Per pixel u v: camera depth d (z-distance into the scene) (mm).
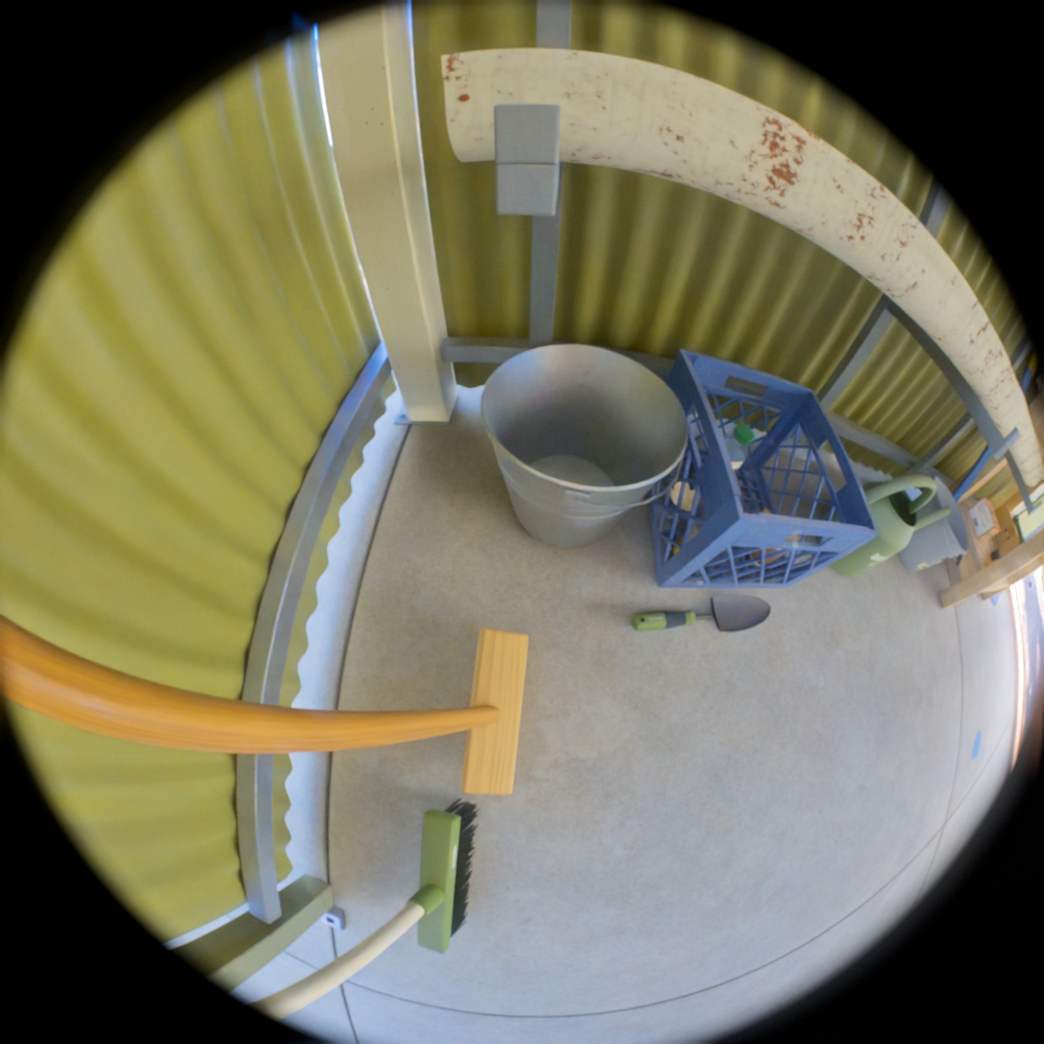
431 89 147
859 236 80
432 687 503
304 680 493
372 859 348
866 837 240
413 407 699
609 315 528
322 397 458
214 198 114
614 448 615
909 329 201
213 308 200
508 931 285
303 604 467
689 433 460
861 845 233
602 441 627
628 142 96
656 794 414
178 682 203
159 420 175
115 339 93
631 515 645
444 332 597
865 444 561
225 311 216
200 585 261
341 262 401
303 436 431
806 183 70
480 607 565
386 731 187
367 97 120
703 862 334
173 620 214
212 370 228
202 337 203
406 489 669
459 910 281
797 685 477
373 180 251
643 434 531
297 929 158
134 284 86
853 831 269
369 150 203
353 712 174
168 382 180
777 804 367
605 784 429
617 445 604
